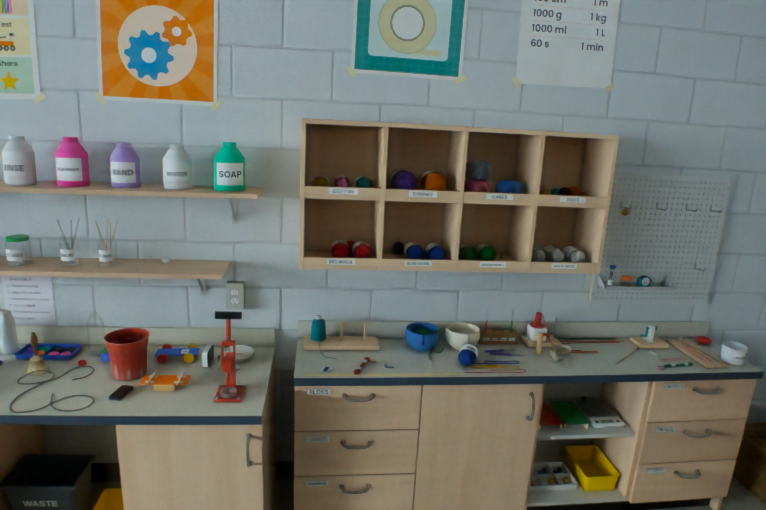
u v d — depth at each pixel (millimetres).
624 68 2312
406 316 2481
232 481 1924
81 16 2031
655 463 2366
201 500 1930
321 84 2193
